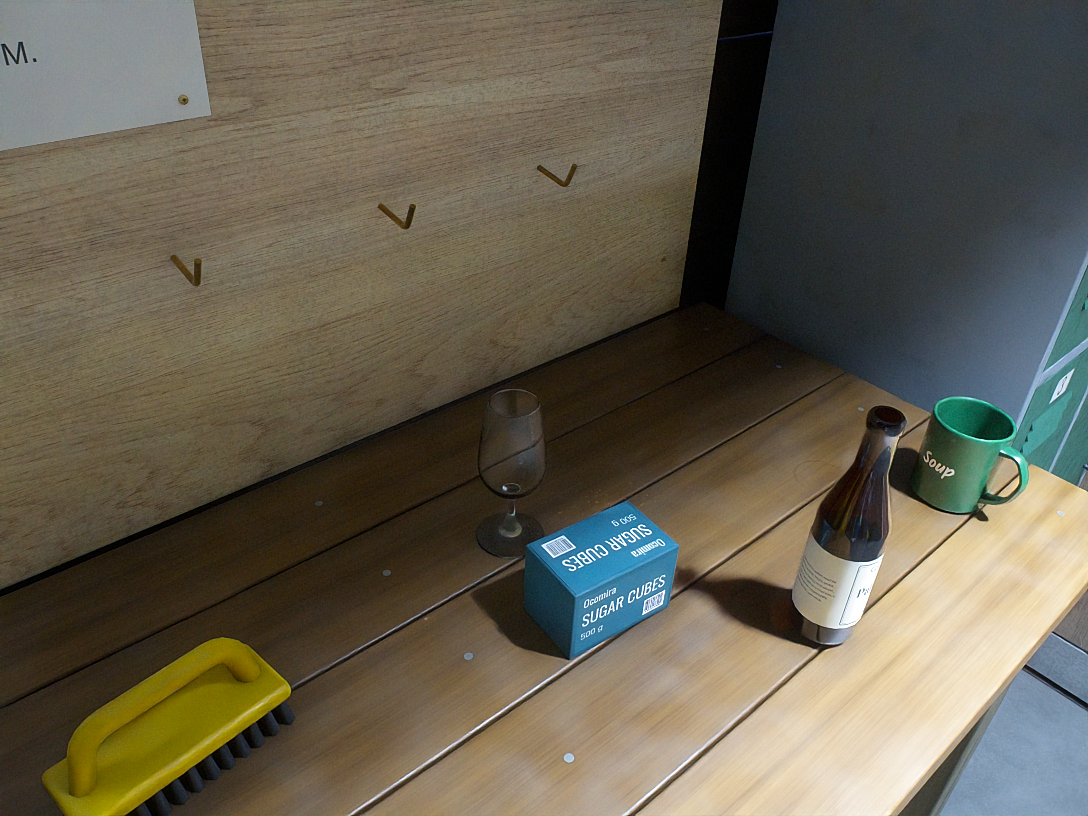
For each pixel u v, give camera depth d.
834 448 0.987
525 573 0.739
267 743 0.641
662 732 0.667
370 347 0.901
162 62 0.640
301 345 0.842
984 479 0.873
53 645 0.703
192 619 0.735
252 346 0.806
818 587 0.711
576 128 0.956
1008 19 0.905
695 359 1.136
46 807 0.589
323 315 0.844
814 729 0.675
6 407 0.679
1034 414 1.097
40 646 0.702
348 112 0.763
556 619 0.716
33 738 0.632
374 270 0.860
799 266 1.214
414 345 0.941
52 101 0.602
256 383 0.827
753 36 1.264
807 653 0.739
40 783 0.603
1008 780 1.653
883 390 1.096
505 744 0.652
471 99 0.845
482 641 0.732
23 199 0.620
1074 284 0.949
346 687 0.686
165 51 0.638
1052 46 0.883
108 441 0.751
